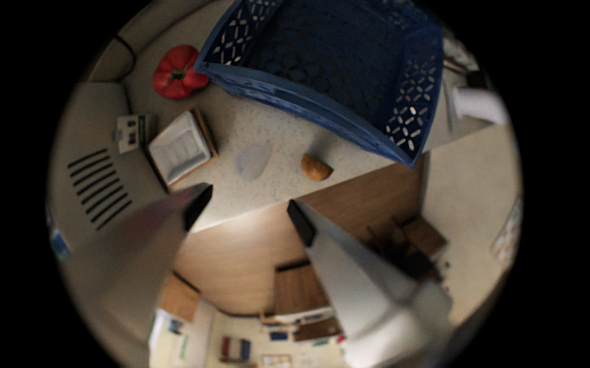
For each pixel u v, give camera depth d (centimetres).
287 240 156.6
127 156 14.8
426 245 108.1
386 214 148.7
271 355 196.0
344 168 25.1
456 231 75.9
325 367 139.1
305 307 118.9
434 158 95.9
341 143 22.8
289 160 24.0
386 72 15.3
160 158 18.0
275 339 232.3
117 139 9.7
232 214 28.8
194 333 176.4
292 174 25.3
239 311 300.7
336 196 131.9
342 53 14.4
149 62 10.4
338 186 126.8
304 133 21.8
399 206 144.4
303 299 128.3
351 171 25.4
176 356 92.2
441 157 84.7
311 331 126.6
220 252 164.5
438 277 96.4
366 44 12.6
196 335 176.6
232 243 156.2
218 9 7.3
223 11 7.9
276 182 25.9
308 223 5.2
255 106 19.3
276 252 166.2
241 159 23.4
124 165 14.1
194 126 15.7
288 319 122.1
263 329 271.5
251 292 226.1
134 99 13.8
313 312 111.1
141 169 18.2
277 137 22.0
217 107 18.7
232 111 19.3
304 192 27.1
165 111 17.2
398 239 155.5
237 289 219.9
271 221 142.2
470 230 54.1
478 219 43.4
